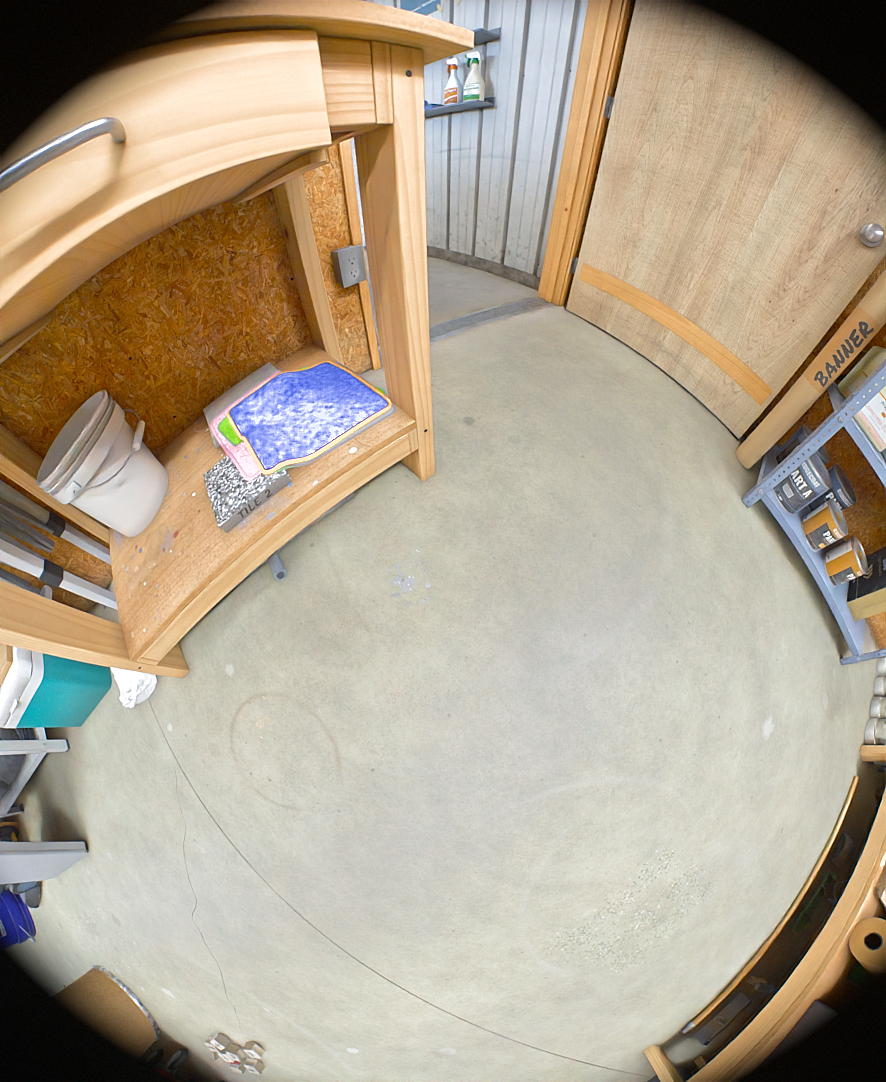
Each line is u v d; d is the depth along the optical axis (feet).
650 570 2.167
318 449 1.679
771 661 1.827
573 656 1.935
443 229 3.992
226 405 1.762
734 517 2.399
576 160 1.465
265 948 0.741
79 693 1.199
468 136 1.819
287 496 1.588
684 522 2.342
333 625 1.982
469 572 2.141
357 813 1.490
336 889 1.184
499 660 1.927
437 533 2.242
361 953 0.881
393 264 0.903
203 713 1.652
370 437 1.740
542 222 2.819
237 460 1.564
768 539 2.324
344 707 1.782
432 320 3.411
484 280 4.148
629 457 2.578
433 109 1.329
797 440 1.955
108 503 1.116
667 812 1.417
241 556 1.530
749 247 1.082
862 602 1.443
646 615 2.035
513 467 2.471
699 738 1.642
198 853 1.102
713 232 1.251
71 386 0.767
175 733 1.541
